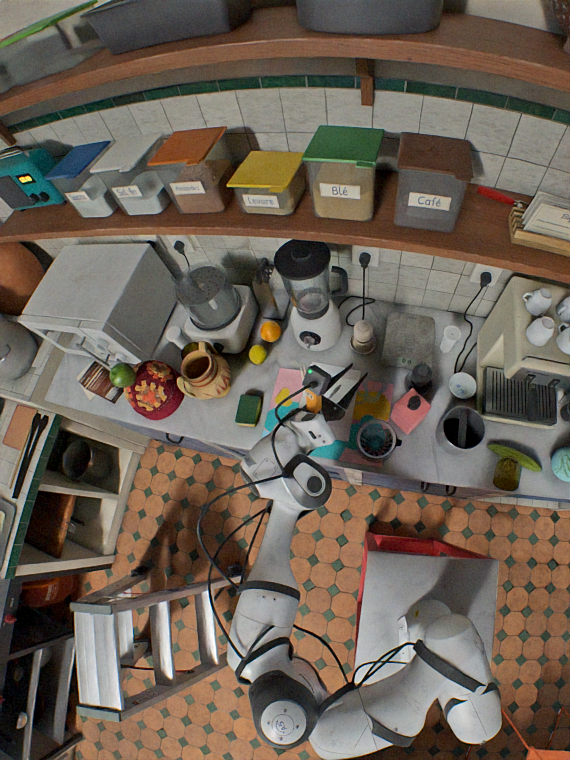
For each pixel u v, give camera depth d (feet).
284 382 3.395
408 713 1.350
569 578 5.157
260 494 1.841
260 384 3.398
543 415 3.039
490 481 3.027
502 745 4.072
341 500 5.767
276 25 1.021
